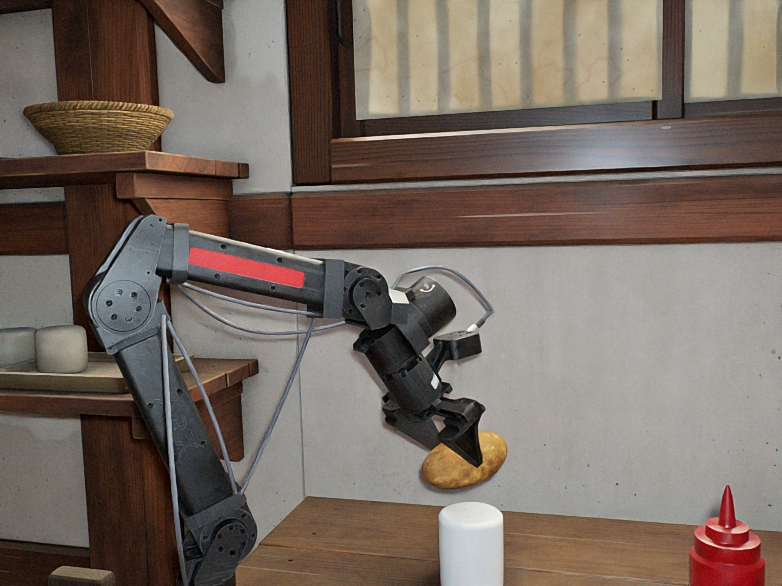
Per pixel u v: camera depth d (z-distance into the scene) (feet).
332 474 4.049
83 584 2.937
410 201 3.728
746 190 3.322
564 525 3.394
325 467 4.055
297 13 3.848
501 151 3.585
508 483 3.797
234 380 3.834
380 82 3.869
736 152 3.317
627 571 2.945
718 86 3.555
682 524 3.367
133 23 3.973
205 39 3.768
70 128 3.274
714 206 3.363
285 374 4.060
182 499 2.545
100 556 4.390
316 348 3.997
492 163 3.602
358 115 3.918
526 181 3.617
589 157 3.482
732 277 3.420
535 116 3.689
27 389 3.492
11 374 3.472
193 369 2.413
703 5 3.536
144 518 4.286
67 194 4.198
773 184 3.291
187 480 2.486
